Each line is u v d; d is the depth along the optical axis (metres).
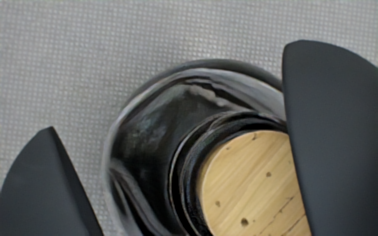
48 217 0.072
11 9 0.171
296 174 0.068
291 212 0.076
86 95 0.173
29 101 0.172
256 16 0.179
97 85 0.174
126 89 0.175
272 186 0.076
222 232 0.075
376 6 0.182
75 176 0.105
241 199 0.075
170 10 0.176
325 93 0.072
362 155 0.069
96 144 0.174
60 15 0.173
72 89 0.173
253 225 0.075
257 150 0.075
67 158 0.102
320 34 0.181
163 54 0.176
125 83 0.175
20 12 0.172
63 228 0.071
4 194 0.080
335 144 0.069
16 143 0.171
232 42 0.178
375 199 0.068
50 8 0.173
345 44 0.181
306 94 0.072
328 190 0.068
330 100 0.071
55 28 0.173
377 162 0.069
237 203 0.075
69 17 0.173
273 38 0.179
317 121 0.070
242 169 0.075
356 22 0.182
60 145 0.099
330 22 0.181
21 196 0.076
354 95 0.073
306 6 0.180
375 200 0.068
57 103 0.173
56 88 0.173
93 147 0.173
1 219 0.079
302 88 0.072
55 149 0.078
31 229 0.073
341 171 0.068
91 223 0.108
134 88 0.175
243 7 0.178
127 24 0.175
